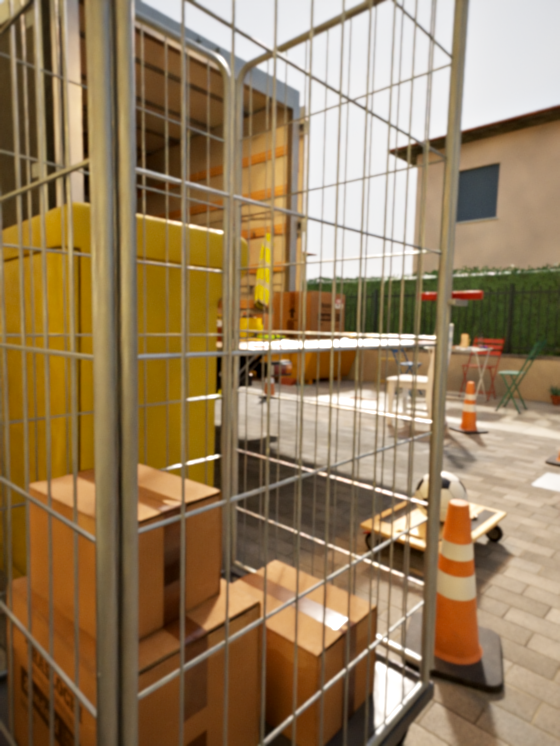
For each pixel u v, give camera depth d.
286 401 6.058
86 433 1.447
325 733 0.943
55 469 1.426
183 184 0.530
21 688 0.920
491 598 1.764
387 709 1.039
